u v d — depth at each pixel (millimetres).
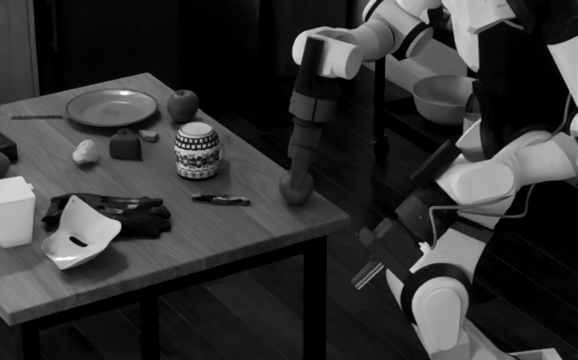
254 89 5701
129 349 4202
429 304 3225
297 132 3166
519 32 2989
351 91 5682
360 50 3155
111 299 3025
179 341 4235
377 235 2859
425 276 3232
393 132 5378
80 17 5020
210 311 4369
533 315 4342
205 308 4383
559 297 4425
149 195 3276
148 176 3353
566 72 2868
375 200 4942
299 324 4307
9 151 3413
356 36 3227
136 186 3312
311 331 3302
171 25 5197
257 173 3363
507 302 4403
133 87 3765
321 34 3214
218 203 3242
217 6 5502
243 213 3205
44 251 3062
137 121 3544
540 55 3031
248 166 3392
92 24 5050
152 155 3442
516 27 2952
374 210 4884
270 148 5273
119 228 3041
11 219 3056
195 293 4453
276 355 4173
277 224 3163
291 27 5689
